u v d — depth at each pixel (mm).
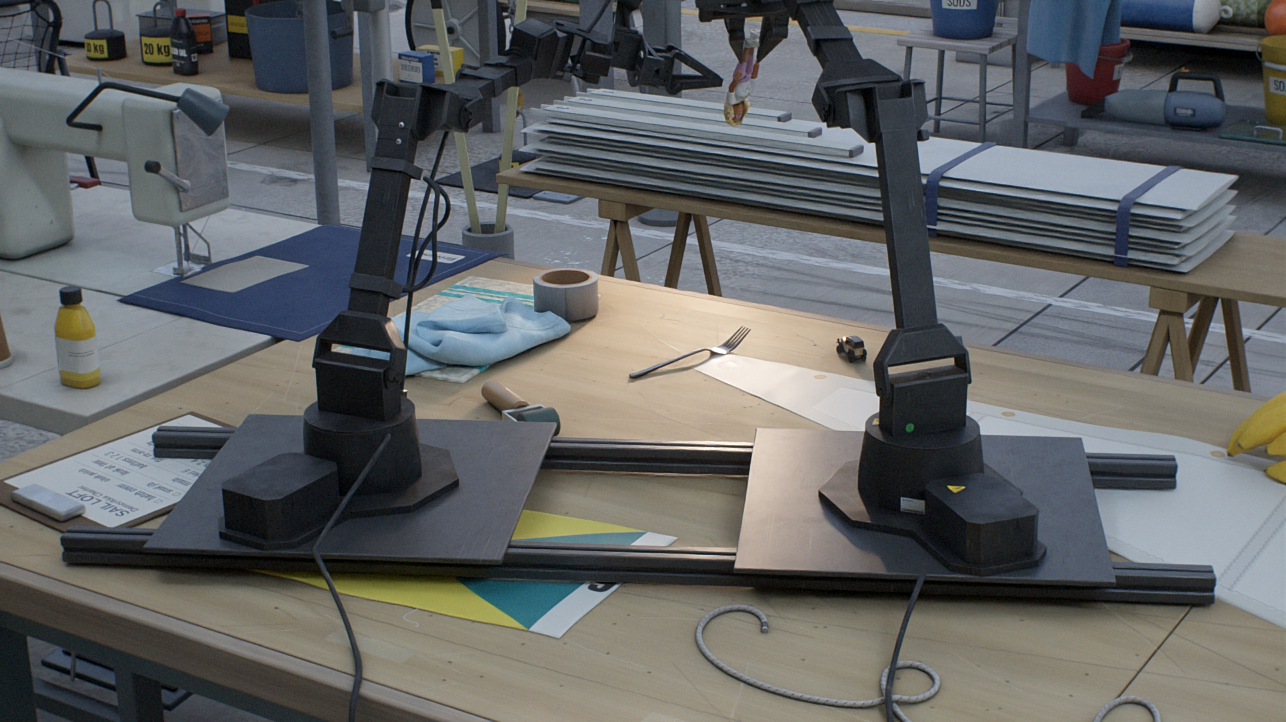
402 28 9378
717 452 2368
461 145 4668
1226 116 6665
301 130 7517
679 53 2538
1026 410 2572
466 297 2942
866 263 5881
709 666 1955
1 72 3202
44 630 2294
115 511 2304
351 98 6993
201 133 3006
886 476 2158
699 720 1860
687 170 4179
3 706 2375
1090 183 3811
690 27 9305
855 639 2003
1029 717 1857
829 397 2621
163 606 2090
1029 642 1993
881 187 2163
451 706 1892
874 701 1873
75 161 7130
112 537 2165
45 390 2686
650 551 2119
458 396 2644
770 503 2211
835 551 2095
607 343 2830
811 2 2296
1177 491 2328
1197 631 2010
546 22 8538
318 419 2234
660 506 2309
